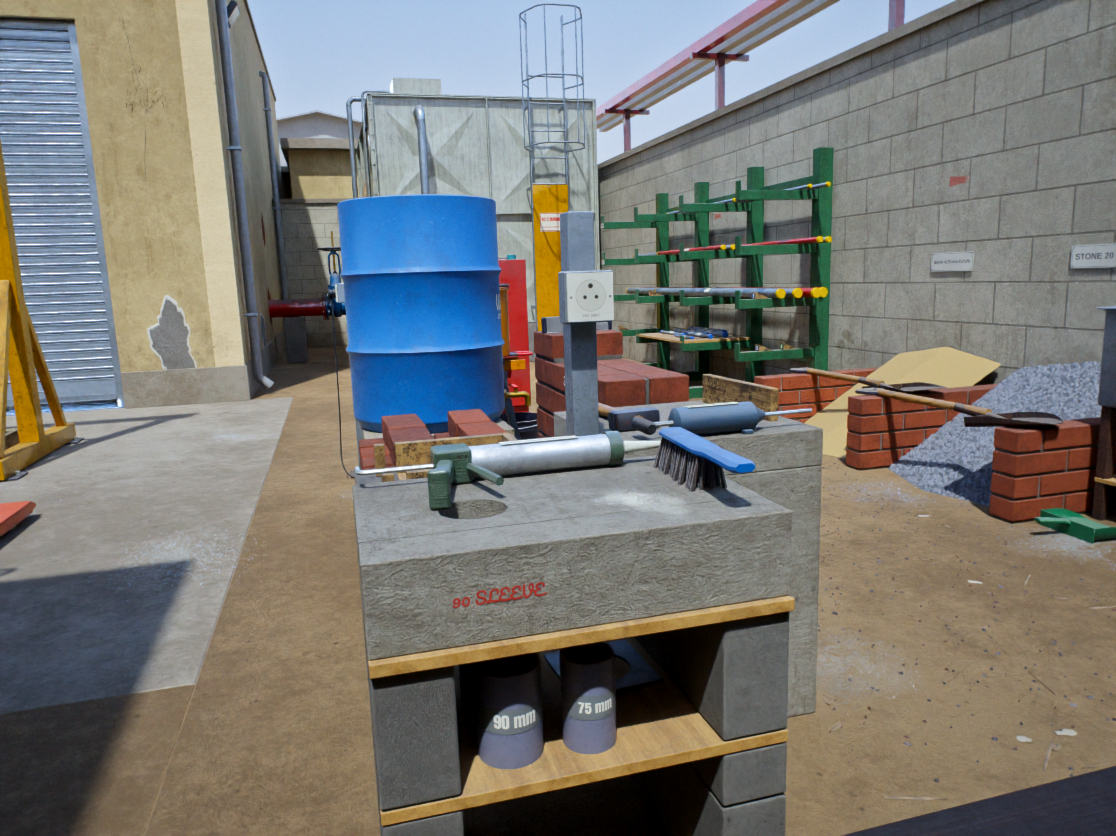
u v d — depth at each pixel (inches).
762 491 61.39
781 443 61.17
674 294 257.66
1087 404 128.14
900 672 72.05
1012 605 85.66
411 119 329.84
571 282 53.76
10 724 68.74
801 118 212.99
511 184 345.24
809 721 65.00
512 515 41.92
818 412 179.31
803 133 212.65
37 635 86.60
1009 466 111.78
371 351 103.35
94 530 124.41
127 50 239.37
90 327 252.13
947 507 121.08
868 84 186.13
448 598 36.77
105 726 67.90
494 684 39.93
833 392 179.90
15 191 240.70
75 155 243.52
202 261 254.24
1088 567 95.52
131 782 60.01
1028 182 146.06
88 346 252.78
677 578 39.89
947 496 126.83
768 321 237.39
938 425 147.73
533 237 341.83
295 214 471.71
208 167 250.38
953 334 166.74
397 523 41.21
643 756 41.37
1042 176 143.12
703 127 267.59
